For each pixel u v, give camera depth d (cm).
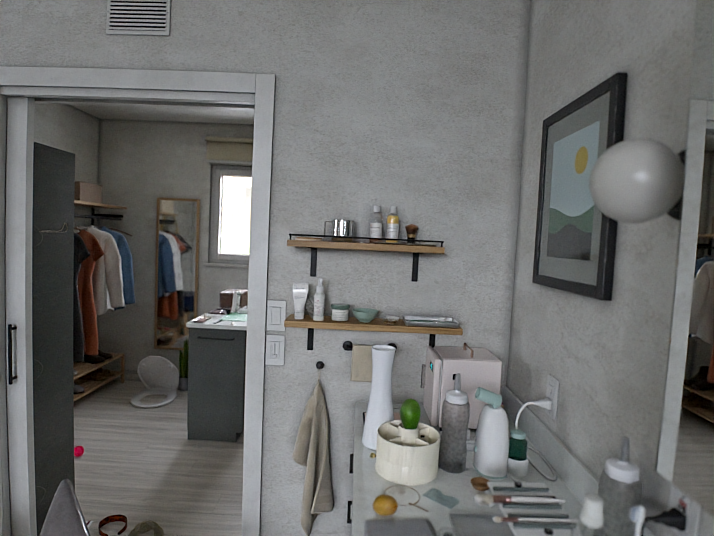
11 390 174.0
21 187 169.1
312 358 169.3
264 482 172.2
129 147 432.2
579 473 109.2
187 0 161.1
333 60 162.6
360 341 168.9
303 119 163.8
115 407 376.3
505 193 165.6
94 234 368.6
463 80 163.1
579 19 122.6
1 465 171.8
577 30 123.6
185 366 425.2
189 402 323.1
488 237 166.6
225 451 311.3
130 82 161.5
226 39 162.0
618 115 99.1
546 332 136.3
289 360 169.3
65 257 206.0
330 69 162.8
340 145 164.4
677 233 81.0
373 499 105.7
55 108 365.7
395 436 124.1
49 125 359.8
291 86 163.1
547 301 136.7
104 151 432.4
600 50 110.8
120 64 162.5
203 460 296.9
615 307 100.0
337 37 162.1
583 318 114.2
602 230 102.5
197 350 320.7
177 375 412.1
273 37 162.0
